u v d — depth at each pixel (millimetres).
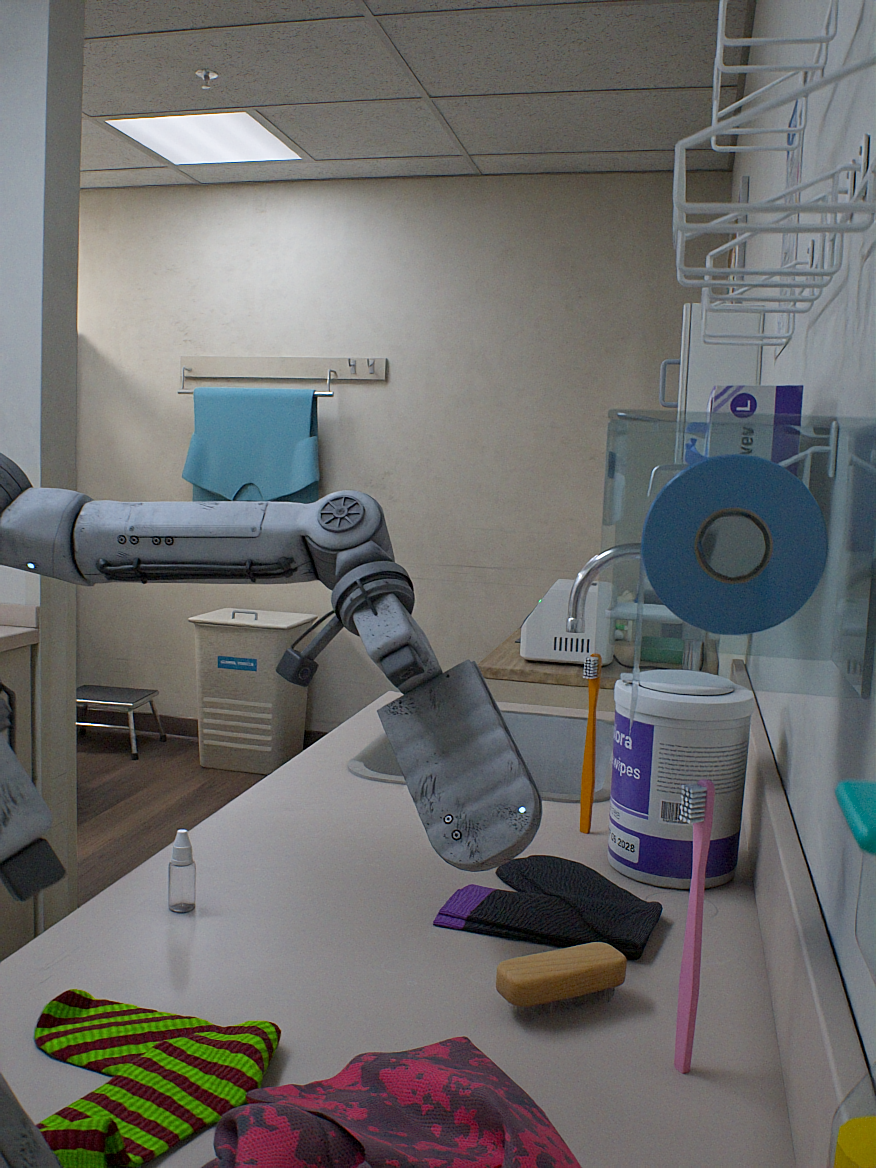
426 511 4281
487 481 4208
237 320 4400
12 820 419
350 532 868
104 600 4680
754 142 2241
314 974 745
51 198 2242
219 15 2684
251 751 4156
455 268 4157
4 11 2197
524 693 2602
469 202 4118
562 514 4149
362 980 739
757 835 935
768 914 791
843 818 608
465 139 3654
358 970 754
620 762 953
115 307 4531
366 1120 553
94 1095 578
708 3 2495
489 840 777
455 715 843
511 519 4200
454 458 4232
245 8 2637
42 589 2314
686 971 630
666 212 3942
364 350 4279
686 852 919
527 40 2775
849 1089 451
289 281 4328
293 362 4339
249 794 1149
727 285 696
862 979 513
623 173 3965
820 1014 519
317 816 1086
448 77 3071
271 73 3089
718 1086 621
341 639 4424
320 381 4337
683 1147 561
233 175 4229
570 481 4128
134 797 3802
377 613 834
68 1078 601
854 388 675
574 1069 635
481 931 822
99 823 3512
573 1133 571
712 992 739
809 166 1038
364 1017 688
